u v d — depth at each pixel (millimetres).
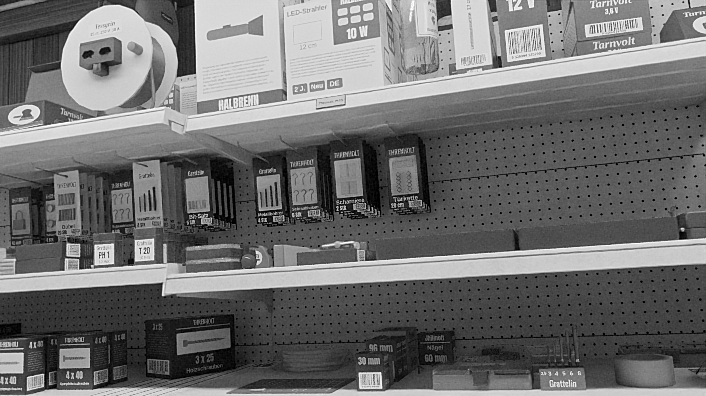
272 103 1412
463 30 1321
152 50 1483
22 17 2380
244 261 1337
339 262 1268
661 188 1537
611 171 1577
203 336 1643
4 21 2406
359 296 1742
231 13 1491
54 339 1554
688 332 1484
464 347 1639
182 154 1749
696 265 1495
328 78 1386
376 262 1197
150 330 1643
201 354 1631
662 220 1067
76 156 1700
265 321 1821
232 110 1439
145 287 1959
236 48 1476
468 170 1689
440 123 1576
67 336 1515
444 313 1665
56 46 2390
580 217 1587
